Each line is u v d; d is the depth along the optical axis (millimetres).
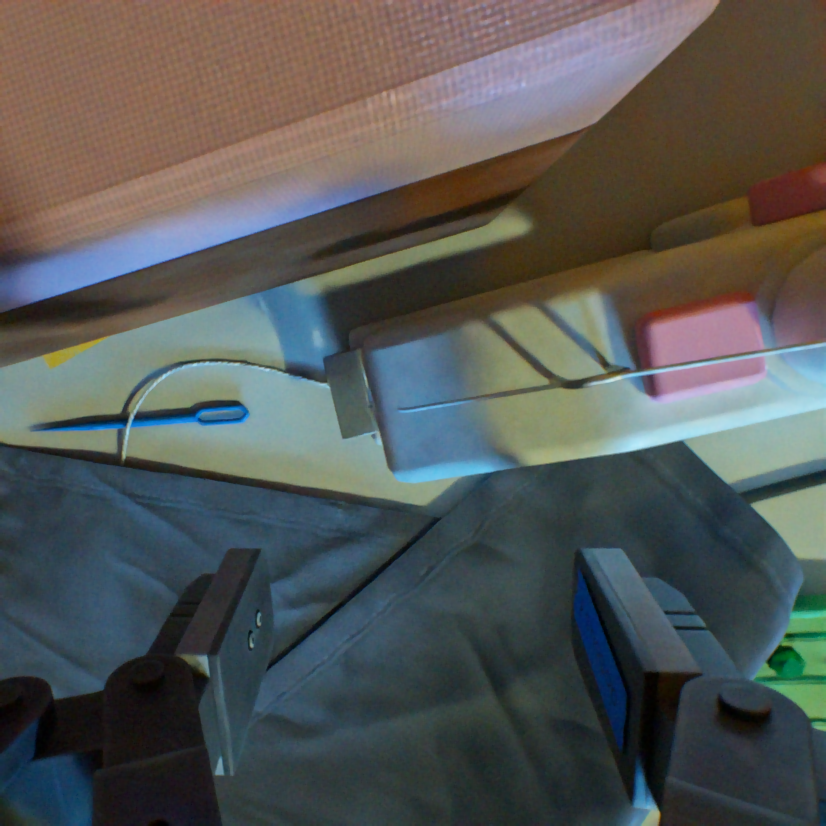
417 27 56
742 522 166
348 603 195
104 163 63
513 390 107
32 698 91
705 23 155
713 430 108
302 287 184
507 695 188
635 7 53
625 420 108
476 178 95
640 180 164
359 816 202
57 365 202
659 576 171
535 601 183
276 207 77
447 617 190
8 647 224
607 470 175
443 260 176
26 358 194
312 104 58
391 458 127
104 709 87
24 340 145
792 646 175
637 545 174
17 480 212
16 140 64
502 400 115
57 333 149
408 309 180
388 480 190
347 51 57
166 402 199
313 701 203
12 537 216
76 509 208
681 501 171
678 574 169
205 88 60
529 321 110
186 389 197
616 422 108
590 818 177
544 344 110
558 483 178
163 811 65
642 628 94
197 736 81
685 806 59
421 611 191
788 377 100
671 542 171
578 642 120
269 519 196
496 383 115
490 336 113
